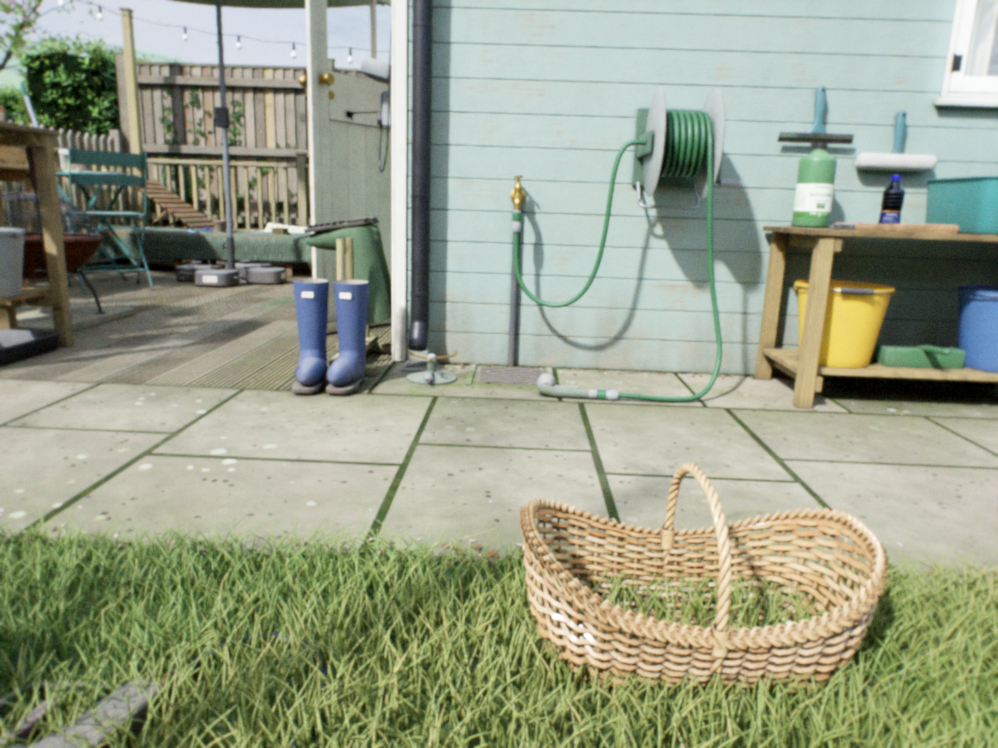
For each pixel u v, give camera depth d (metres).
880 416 2.147
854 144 2.447
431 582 1.040
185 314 3.565
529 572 0.909
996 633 0.959
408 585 0.996
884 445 1.873
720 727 0.747
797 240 2.372
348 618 0.923
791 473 1.647
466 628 0.912
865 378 2.630
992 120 2.415
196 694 0.776
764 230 2.482
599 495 1.480
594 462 1.674
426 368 2.519
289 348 2.836
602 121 2.455
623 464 1.666
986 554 1.276
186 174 6.837
